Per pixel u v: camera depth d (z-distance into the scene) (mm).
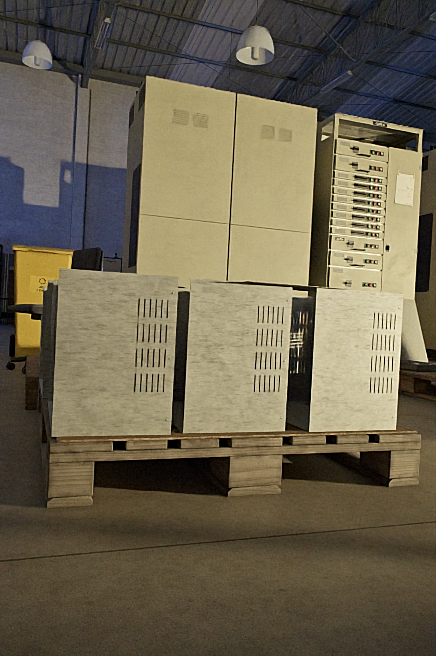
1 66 14498
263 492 1387
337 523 1213
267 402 1438
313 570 977
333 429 1490
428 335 6009
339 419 1495
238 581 922
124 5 12495
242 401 1415
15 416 2220
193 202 4723
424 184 6178
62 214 15115
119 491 1355
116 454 1262
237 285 1400
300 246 5070
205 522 1179
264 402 1435
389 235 5383
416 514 1298
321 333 1468
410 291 5484
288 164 5005
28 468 1510
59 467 1222
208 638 754
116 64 14928
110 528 1120
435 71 15173
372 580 950
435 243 5968
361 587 923
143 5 12630
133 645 729
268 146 4935
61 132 15042
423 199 6182
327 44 14016
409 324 5365
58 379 1258
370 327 1520
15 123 14652
